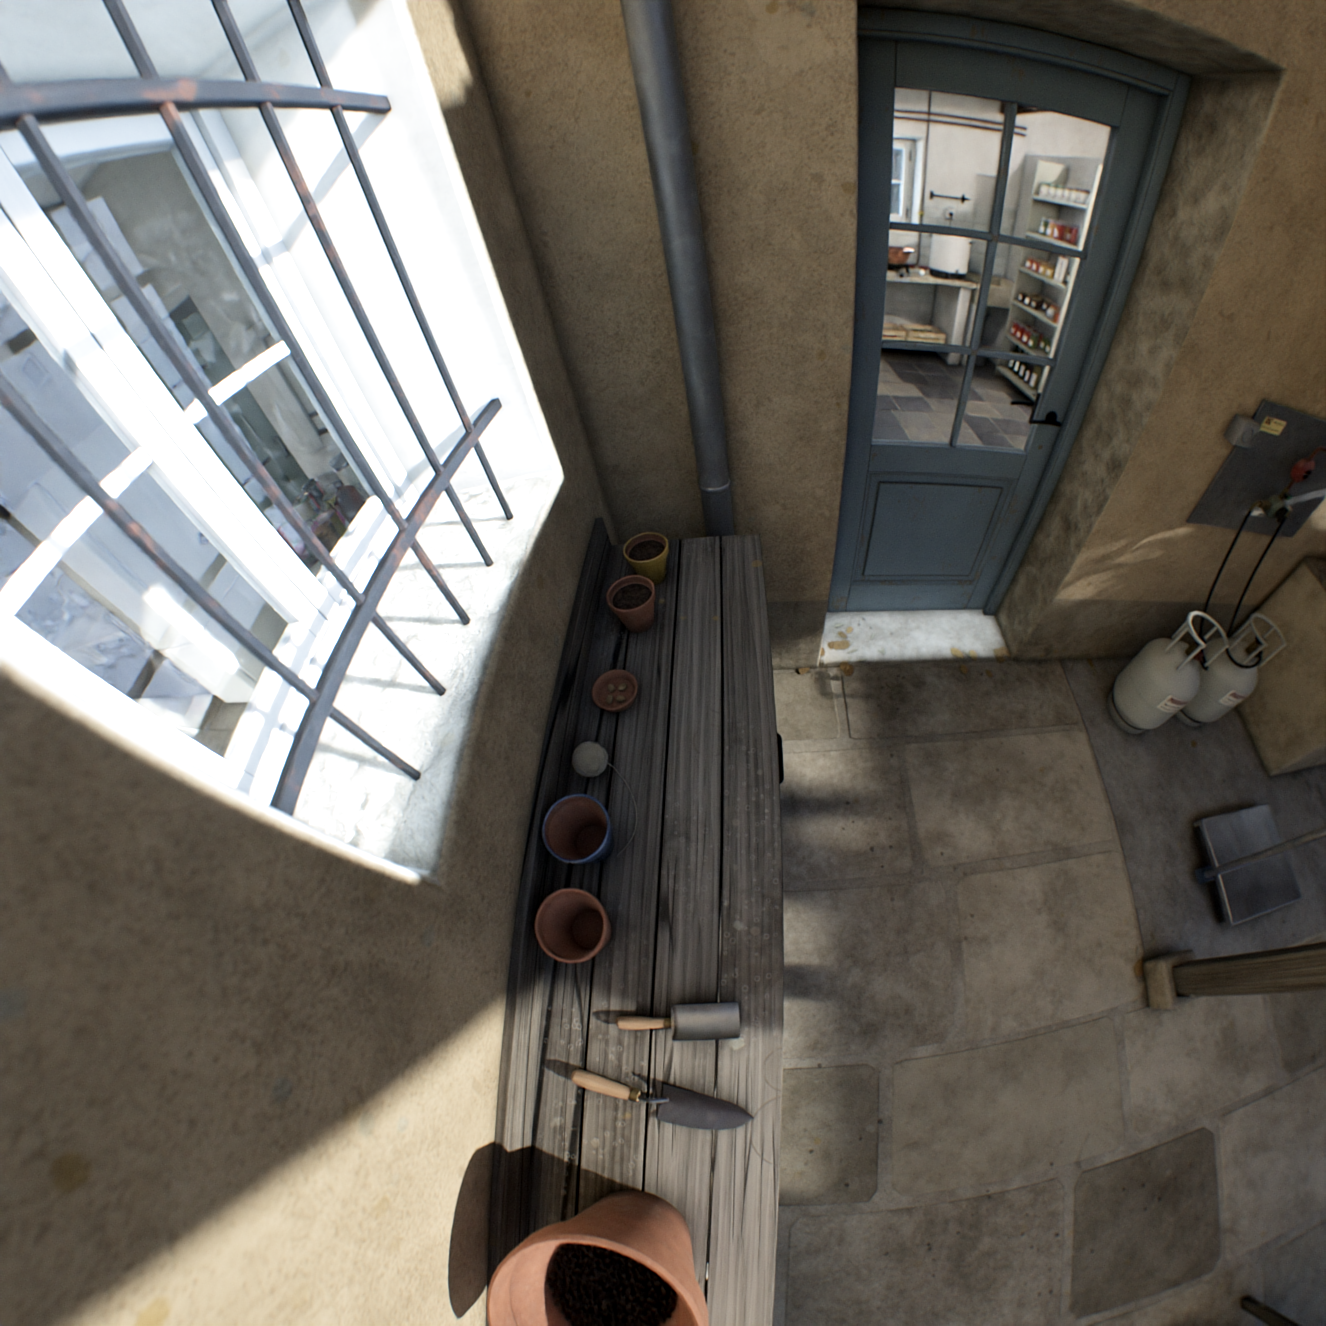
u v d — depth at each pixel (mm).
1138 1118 778
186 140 137
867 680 1896
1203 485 933
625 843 832
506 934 646
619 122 506
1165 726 1507
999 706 1730
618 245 718
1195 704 1383
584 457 1111
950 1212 793
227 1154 157
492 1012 565
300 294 530
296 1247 164
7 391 98
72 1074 92
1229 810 1230
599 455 1178
